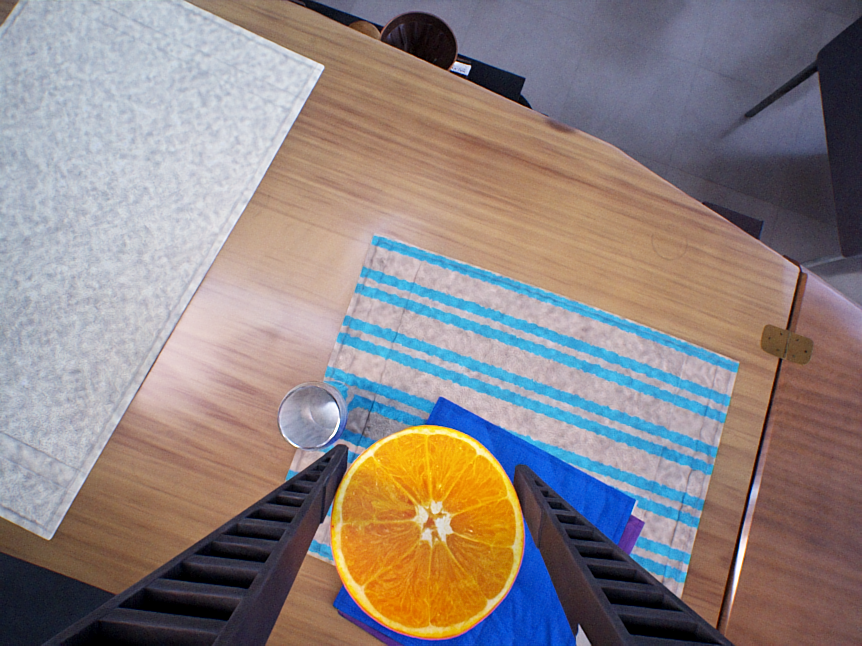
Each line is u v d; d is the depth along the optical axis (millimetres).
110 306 493
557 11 1658
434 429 171
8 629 1289
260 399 491
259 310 505
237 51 542
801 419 519
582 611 102
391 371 498
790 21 1702
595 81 1626
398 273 514
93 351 486
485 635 464
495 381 503
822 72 1318
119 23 540
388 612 138
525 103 1571
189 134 525
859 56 1208
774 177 1608
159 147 521
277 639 459
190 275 502
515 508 158
